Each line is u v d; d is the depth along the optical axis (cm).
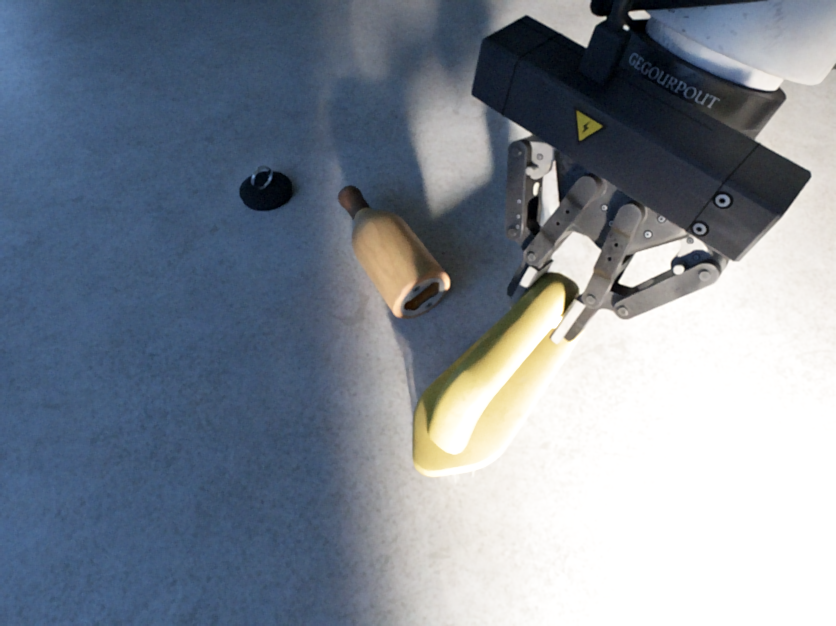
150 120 55.5
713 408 37.8
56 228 46.9
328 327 41.4
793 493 34.5
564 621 30.4
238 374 39.0
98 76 59.8
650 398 38.2
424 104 57.4
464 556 32.3
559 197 29.8
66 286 43.4
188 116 55.9
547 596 31.1
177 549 32.4
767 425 37.1
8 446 35.9
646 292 28.6
